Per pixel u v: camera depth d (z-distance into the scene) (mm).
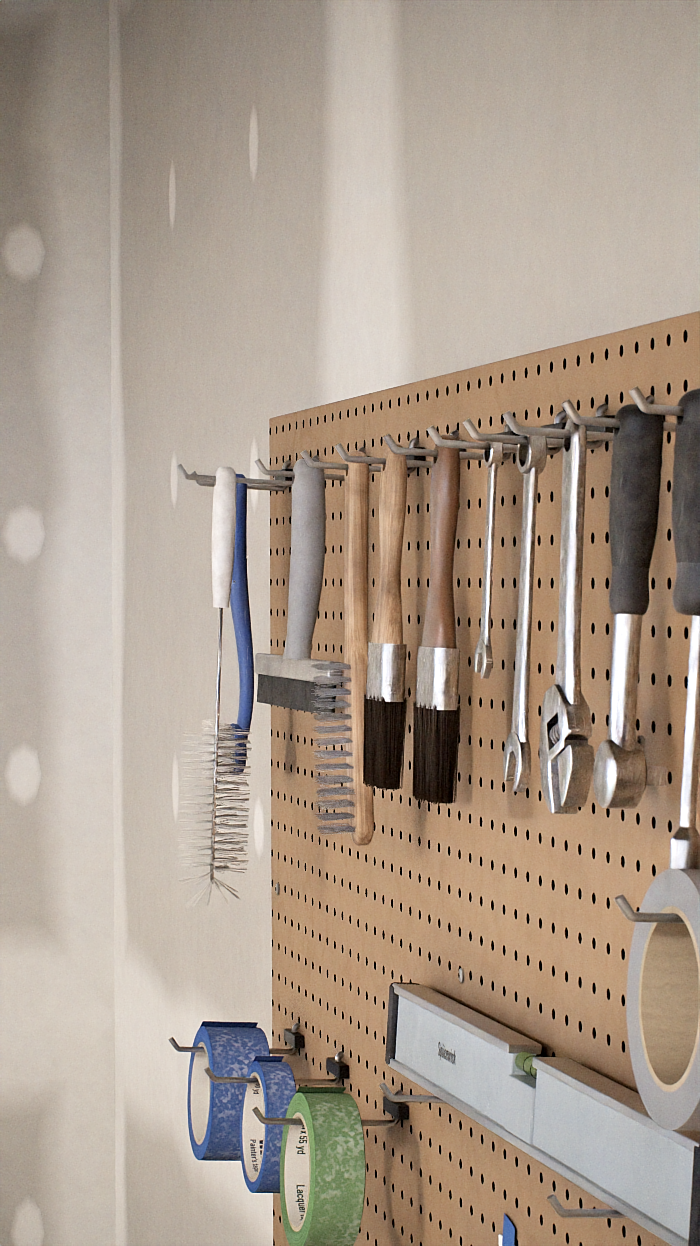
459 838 1964
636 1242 1626
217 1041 2393
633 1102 1565
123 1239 3458
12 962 3478
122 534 3429
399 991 2005
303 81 2508
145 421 3275
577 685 1568
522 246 1903
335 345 2400
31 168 3472
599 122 1752
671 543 1563
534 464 1644
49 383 3480
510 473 1845
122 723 3439
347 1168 2052
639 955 1370
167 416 3143
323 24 2434
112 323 3485
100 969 3503
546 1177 1784
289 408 2569
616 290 1724
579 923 1718
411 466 1953
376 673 1942
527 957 1818
